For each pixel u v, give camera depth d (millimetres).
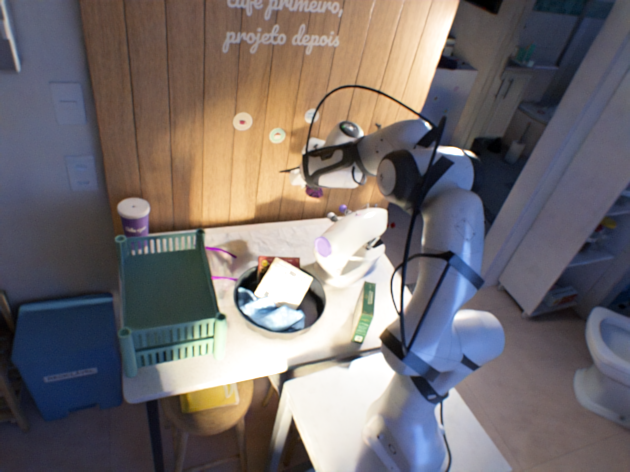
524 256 2504
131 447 1665
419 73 1470
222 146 1396
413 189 788
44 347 1452
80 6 1032
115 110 1212
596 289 2559
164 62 1174
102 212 1482
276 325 1213
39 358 1424
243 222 1631
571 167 2184
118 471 1595
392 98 912
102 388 1657
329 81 1376
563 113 2057
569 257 2240
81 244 1536
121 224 1457
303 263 1500
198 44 1174
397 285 1496
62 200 1405
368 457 993
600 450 1995
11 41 1019
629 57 1856
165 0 1083
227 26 1169
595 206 2088
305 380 1116
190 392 1350
